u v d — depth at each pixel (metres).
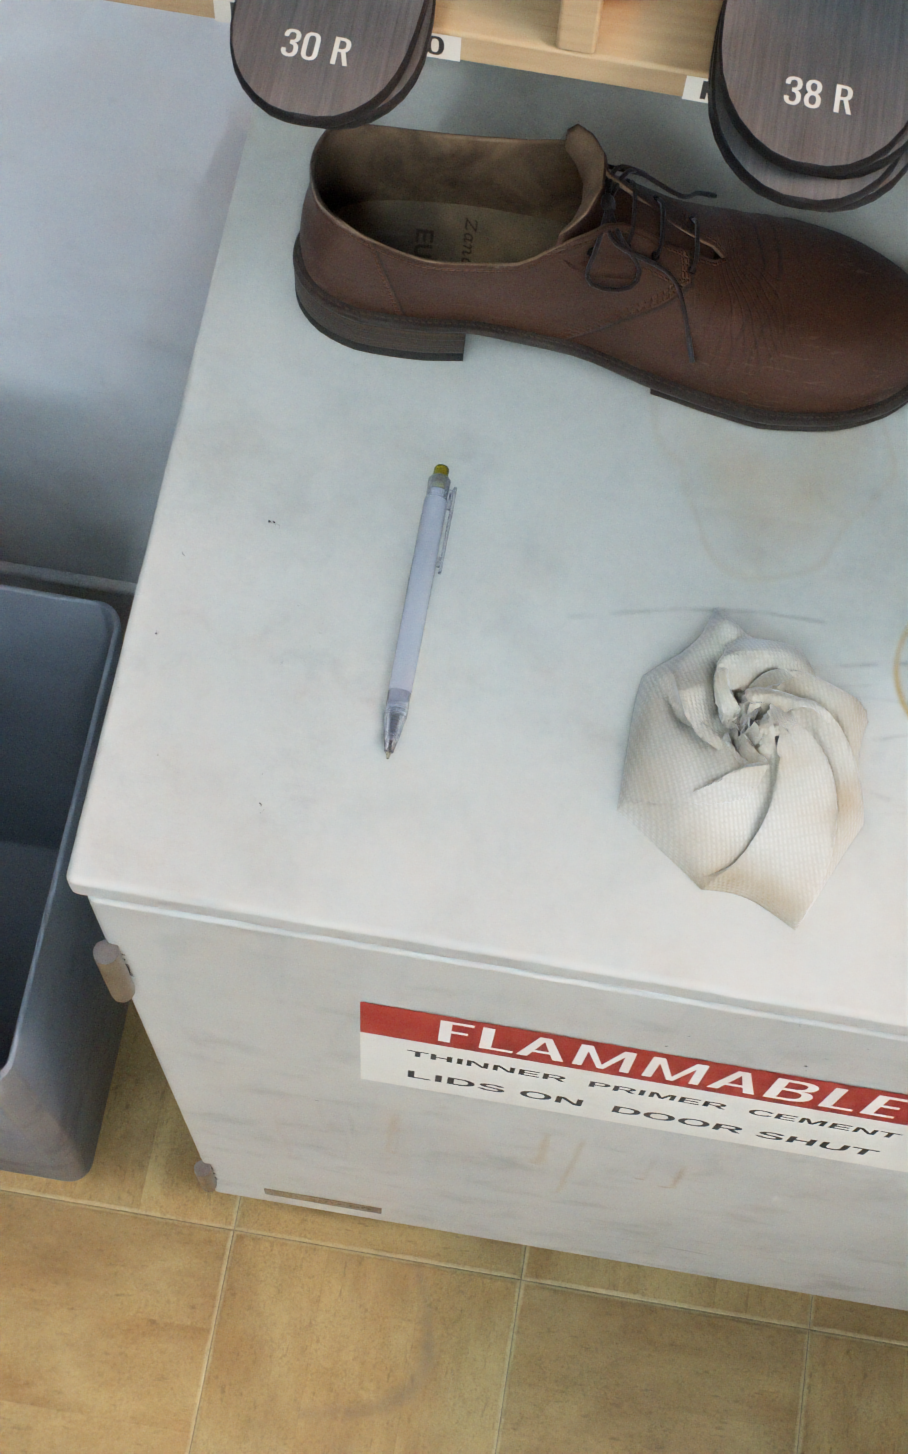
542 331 0.913
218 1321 1.643
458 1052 1.005
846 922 0.846
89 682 1.431
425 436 0.918
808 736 0.832
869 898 0.850
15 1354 1.626
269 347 0.930
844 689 0.884
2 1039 1.711
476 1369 1.640
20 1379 1.620
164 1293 1.649
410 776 0.859
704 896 0.847
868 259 0.912
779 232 0.908
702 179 0.975
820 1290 1.551
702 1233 1.394
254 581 0.888
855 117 0.568
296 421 0.917
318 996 0.947
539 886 0.845
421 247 0.918
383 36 0.582
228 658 0.874
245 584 0.887
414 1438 1.619
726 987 0.834
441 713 0.870
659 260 0.874
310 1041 1.038
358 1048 1.035
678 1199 1.288
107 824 0.845
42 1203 1.669
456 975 0.873
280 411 0.918
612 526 0.906
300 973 0.913
